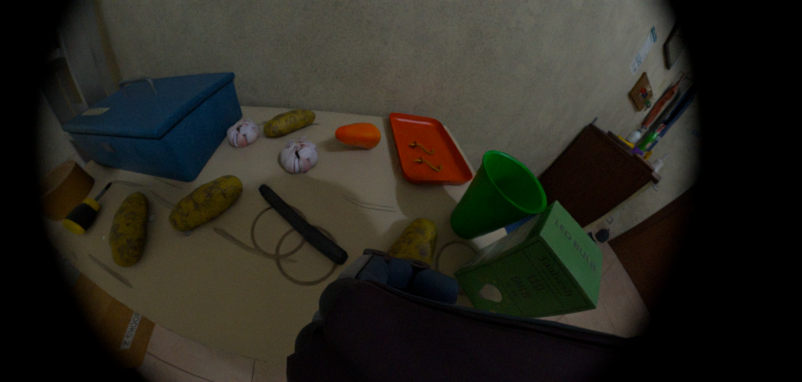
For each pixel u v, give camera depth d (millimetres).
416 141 327
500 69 314
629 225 625
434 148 319
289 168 213
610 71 261
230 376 246
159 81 198
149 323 233
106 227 79
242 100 346
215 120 218
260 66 299
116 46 171
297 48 285
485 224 143
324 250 144
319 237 150
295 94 351
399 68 323
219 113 226
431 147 320
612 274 544
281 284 122
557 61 280
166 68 254
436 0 232
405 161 278
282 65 304
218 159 215
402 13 251
